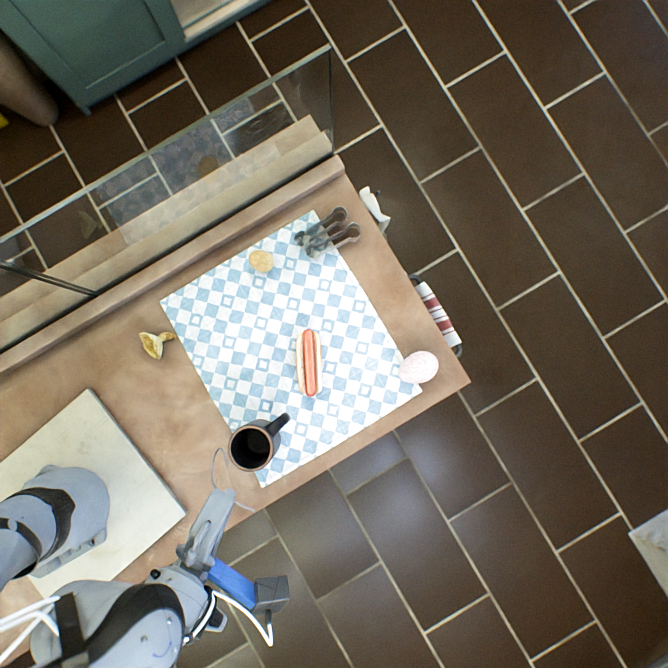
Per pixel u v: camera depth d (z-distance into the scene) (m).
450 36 1.866
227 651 1.720
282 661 1.714
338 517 1.746
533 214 1.811
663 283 1.784
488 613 1.713
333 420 0.876
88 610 0.451
